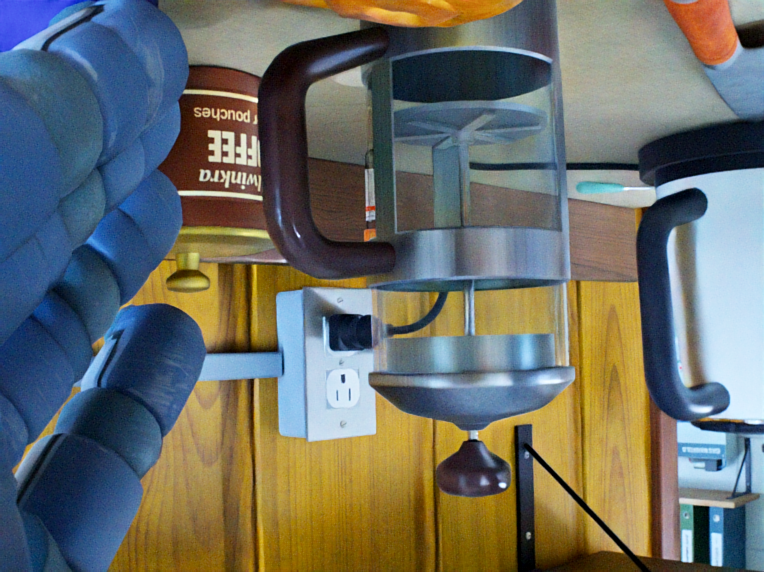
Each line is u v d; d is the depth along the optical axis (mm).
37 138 64
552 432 962
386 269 346
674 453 1112
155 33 79
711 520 3158
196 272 517
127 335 125
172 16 407
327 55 331
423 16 277
